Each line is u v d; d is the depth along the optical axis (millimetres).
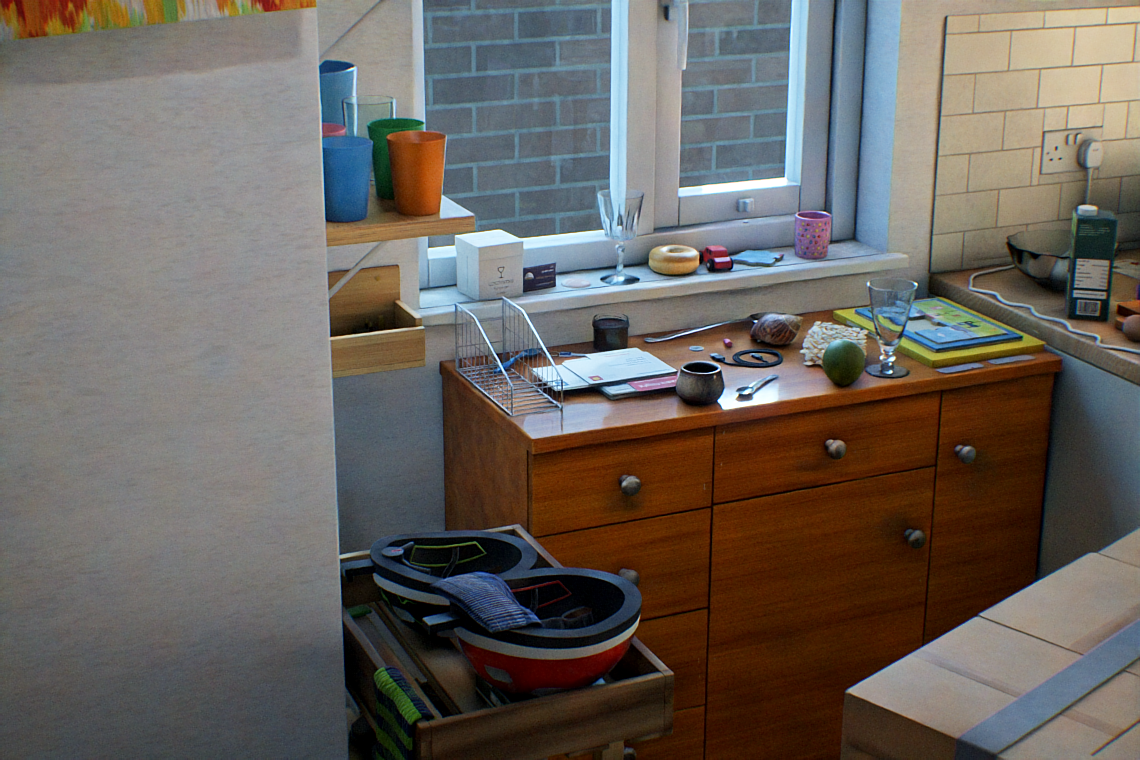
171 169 1972
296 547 2171
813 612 3076
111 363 2009
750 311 3347
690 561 2937
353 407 3073
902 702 1890
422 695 2280
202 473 2093
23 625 2058
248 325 2062
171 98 1949
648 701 2173
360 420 3086
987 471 3143
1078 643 2021
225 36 1953
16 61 1870
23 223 1923
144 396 2036
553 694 2127
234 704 2200
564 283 3205
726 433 2890
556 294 3152
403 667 2351
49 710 2102
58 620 2073
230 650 2176
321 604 2208
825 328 3132
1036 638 2035
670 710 2191
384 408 3098
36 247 1936
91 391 2009
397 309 3020
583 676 2135
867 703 1896
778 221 3445
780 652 3072
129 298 1995
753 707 3084
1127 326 3064
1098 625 2066
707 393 2857
